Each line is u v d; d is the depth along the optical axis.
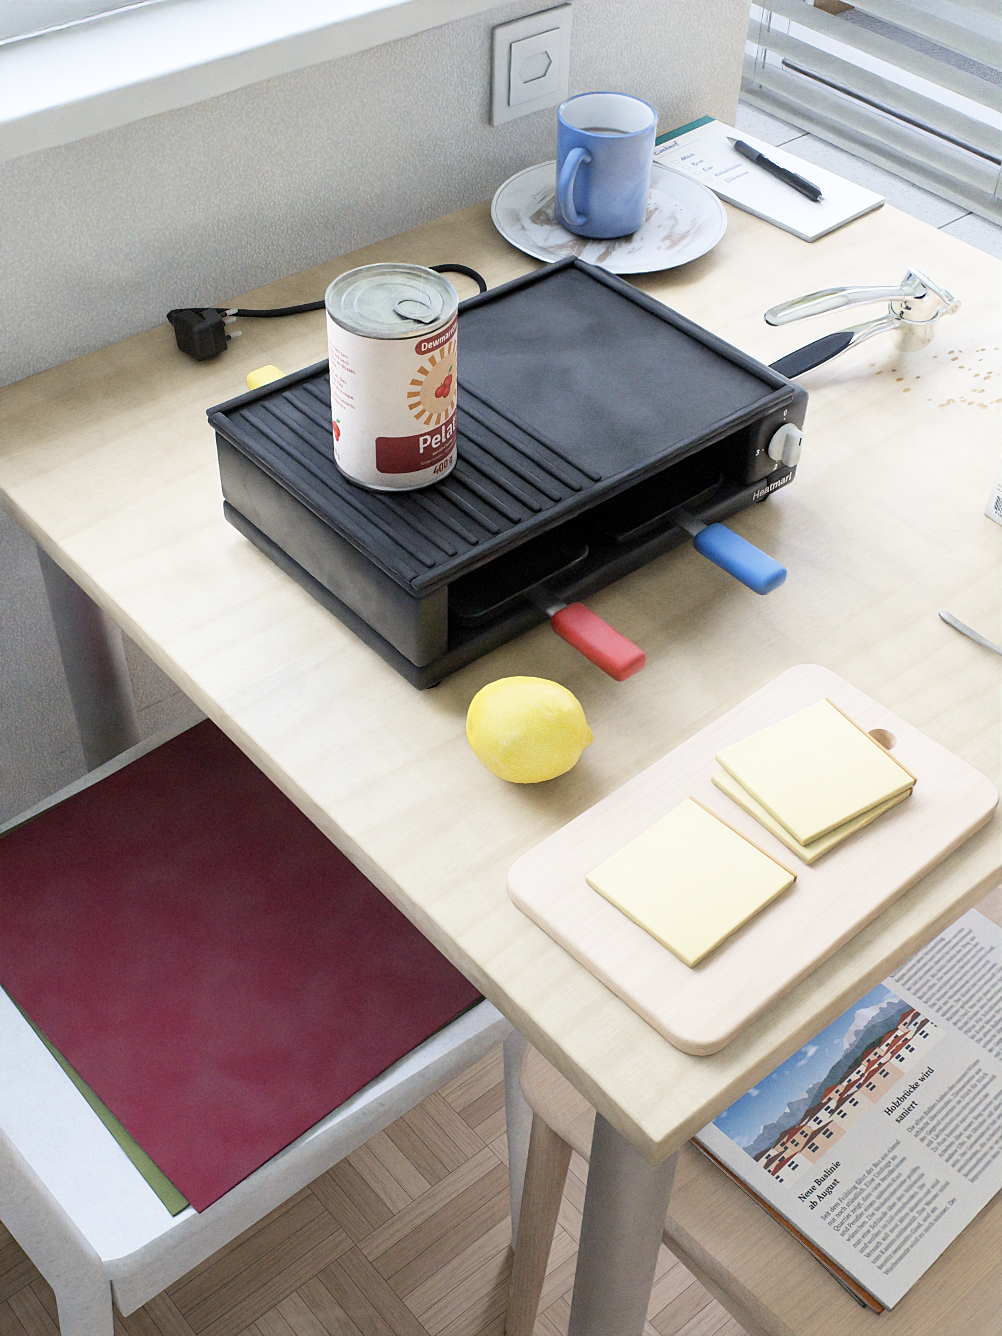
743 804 0.889
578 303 1.110
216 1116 1.089
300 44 1.173
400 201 1.363
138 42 1.145
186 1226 1.042
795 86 3.159
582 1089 0.798
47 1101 1.100
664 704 0.967
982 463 1.150
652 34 1.453
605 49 1.424
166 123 1.171
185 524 1.075
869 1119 1.092
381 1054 1.128
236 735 0.957
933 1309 1.014
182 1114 1.090
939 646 1.011
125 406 1.170
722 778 0.901
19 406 1.166
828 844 0.869
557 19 1.357
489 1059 1.650
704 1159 1.084
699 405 1.026
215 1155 1.069
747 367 1.052
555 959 0.831
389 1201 1.536
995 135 2.870
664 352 1.069
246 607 1.018
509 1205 1.536
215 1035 1.135
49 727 1.434
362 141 1.300
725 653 1.000
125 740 1.359
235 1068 1.116
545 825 0.896
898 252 1.361
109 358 1.213
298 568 1.004
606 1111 0.787
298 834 1.269
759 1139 1.079
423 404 0.910
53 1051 1.125
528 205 1.385
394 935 1.201
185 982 1.166
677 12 1.459
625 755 0.936
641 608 1.028
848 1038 1.137
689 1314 1.465
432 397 0.911
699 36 1.496
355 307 0.894
